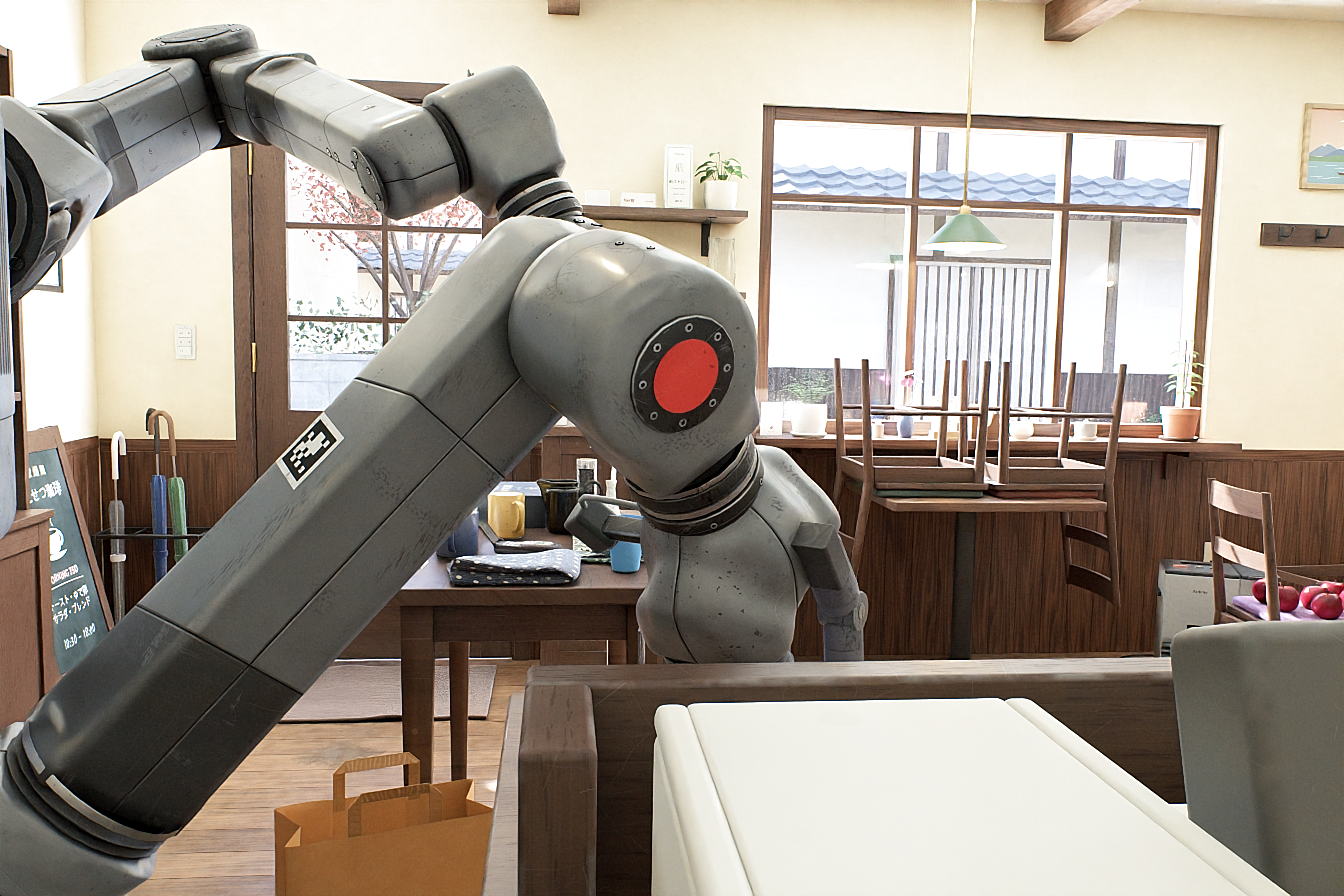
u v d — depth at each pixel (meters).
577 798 0.303
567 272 0.424
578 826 0.303
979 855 0.195
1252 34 4.123
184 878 2.358
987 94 4.033
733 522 0.478
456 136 0.766
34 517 2.697
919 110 4.016
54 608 3.140
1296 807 0.211
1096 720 0.386
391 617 3.974
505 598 1.854
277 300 3.821
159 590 0.460
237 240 3.778
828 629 0.586
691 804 0.215
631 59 3.879
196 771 0.458
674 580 0.484
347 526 0.453
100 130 0.875
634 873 0.372
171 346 3.800
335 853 1.622
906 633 4.201
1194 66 4.111
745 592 0.485
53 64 3.445
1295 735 0.214
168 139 0.956
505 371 0.467
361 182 0.781
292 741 3.176
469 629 1.898
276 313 3.825
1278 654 0.217
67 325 3.558
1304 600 3.163
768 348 4.066
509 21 3.820
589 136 3.888
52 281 3.426
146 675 0.429
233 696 0.454
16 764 0.433
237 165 3.754
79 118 0.858
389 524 0.464
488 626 1.901
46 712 0.439
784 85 3.947
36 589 2.753
